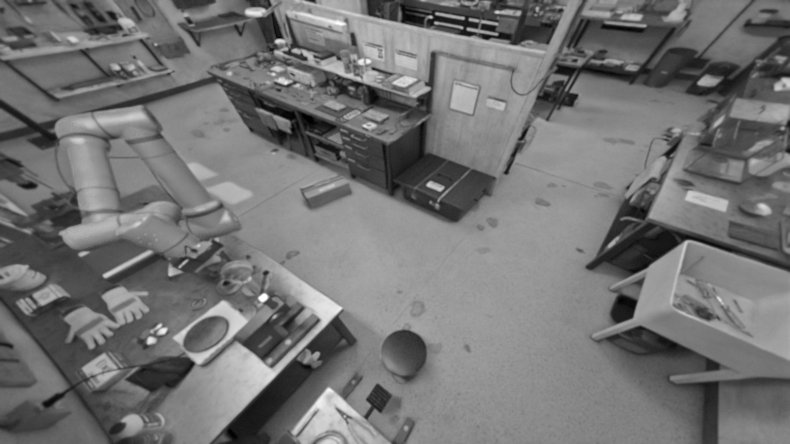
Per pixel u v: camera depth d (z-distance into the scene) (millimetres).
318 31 2821
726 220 1825
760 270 1691
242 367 1274
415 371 1763
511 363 2038
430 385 1950
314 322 1352
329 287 2412
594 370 2024
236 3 4692
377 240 2737
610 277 2485
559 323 2222
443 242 2720
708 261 1798
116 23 3890
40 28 3536
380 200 3102
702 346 1595
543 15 4702
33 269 1616
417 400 1898
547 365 2035
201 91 4760
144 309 1440
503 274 2492
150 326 1399
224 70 3322
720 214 1857
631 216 2724
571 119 4191
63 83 3845
